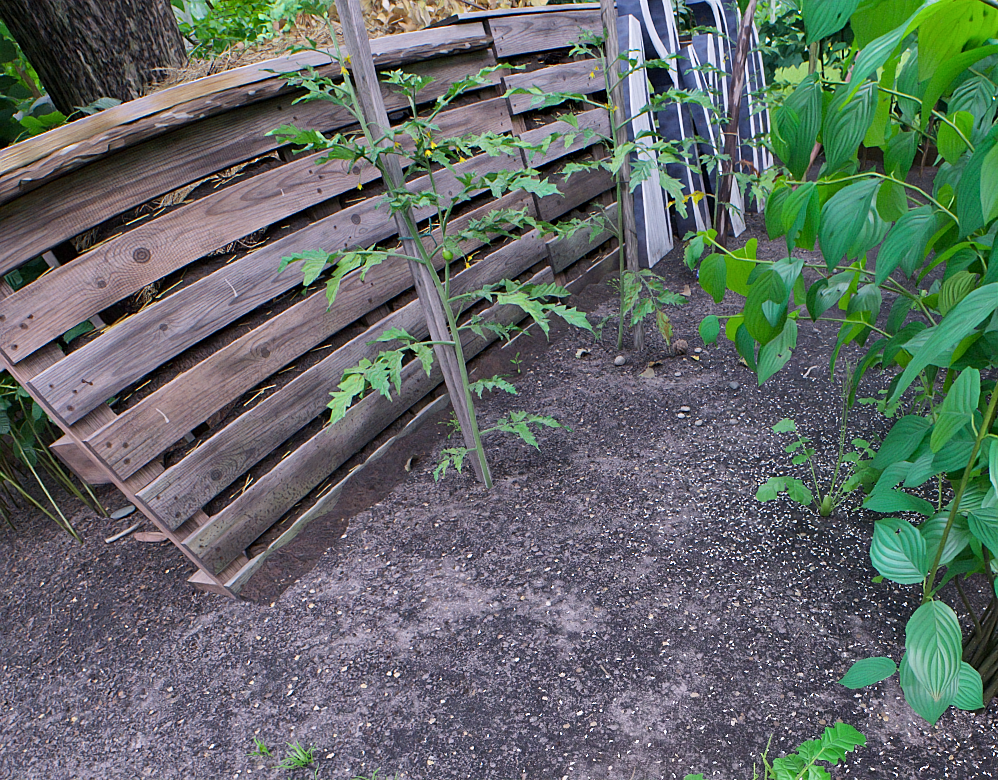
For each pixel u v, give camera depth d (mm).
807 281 2109
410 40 1107
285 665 1075
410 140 1205
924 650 518
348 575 1211
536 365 1729
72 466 919
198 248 895
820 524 1273
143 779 942
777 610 1128
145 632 1138
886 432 1487
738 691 1023
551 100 1213
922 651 518
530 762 952
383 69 1081
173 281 891
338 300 1189
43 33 935
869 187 555
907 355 776
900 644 1078
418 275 1011
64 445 865
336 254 947
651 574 1188
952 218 538
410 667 1066
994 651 881
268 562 1205
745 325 779
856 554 1217
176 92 714
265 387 1113
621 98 1258
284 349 1113
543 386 1652
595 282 2067
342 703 1022
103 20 965
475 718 999
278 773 945
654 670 1050
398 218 933
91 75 1039
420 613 1141
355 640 1106
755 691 1023
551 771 942
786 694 1018
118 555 1282
